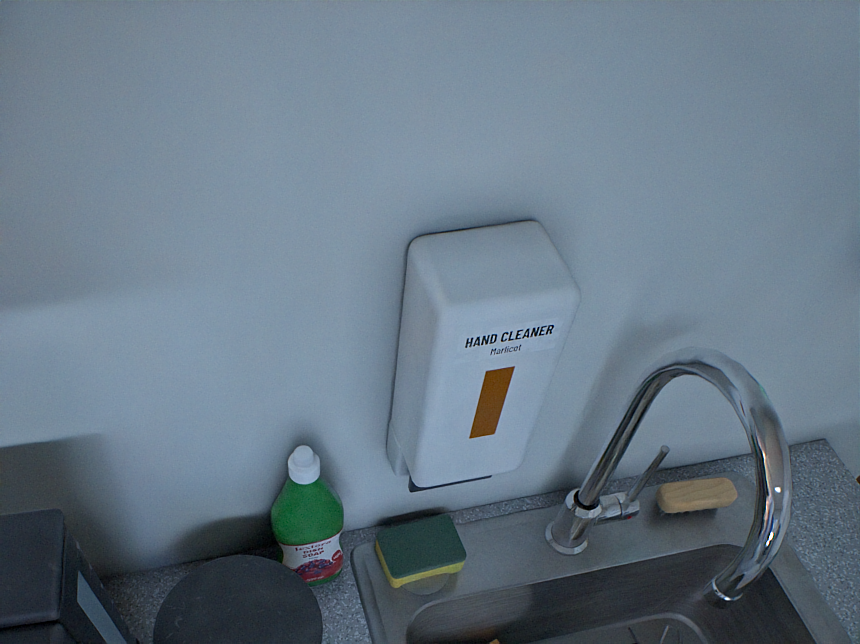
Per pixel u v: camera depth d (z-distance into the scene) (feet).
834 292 2.300
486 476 2.371
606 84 1.530
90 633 1.676
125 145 1.408
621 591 3.001
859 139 1.808
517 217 1.767
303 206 1.608
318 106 1.430
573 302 1.633
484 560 2.784
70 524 2.405
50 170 1.415
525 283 1.627
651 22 1.442
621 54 1.483
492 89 1.482
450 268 1.651
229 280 1.728
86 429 2.043
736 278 2.137
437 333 1.641
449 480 2.141
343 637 2.617
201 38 1.282
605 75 1.513
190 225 1.583
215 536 2.672
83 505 2.334
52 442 2.056
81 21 1.219
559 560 2.788
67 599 1.536
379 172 1.580
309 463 2.135
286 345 1.948
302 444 2.327
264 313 1.838
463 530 2.849
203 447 2.227
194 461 2.274
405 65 1.402
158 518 2.492
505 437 2.017
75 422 2.010
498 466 2.138
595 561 2.787
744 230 1.980
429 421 1.888
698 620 3.243
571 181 1.715
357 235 1.704
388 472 2.578
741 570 1.793
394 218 1.688
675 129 1.661
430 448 1.983
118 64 1.287
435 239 1.705
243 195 1.552
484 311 1.597
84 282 1.643
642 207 1.831
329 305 1.865
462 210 1.713
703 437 2.886
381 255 1.769
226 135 1.436
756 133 1.722
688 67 1.541
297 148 1.492
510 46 1.417
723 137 1.710
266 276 1.743
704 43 1.504
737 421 2.842
